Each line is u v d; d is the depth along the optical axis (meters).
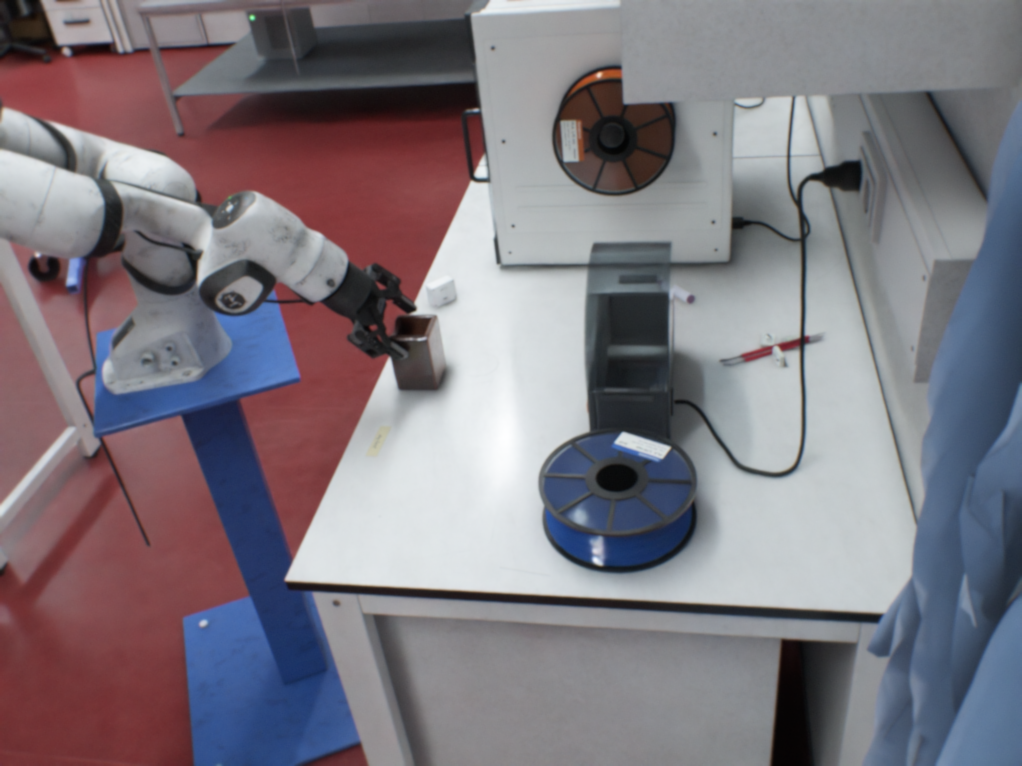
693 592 1.111
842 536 1.159
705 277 1.705
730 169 1.613
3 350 3.541
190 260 1.384
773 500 1.222
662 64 0.750
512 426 1.405
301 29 5.554
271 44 5.538
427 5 6.347
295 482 2.741
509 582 1.153
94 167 1.470
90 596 2.447
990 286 0.543
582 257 1.756
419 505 1.283
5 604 2.454
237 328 1.759
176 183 1.438
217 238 1.266
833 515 1.190
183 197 1.451
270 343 1.703
